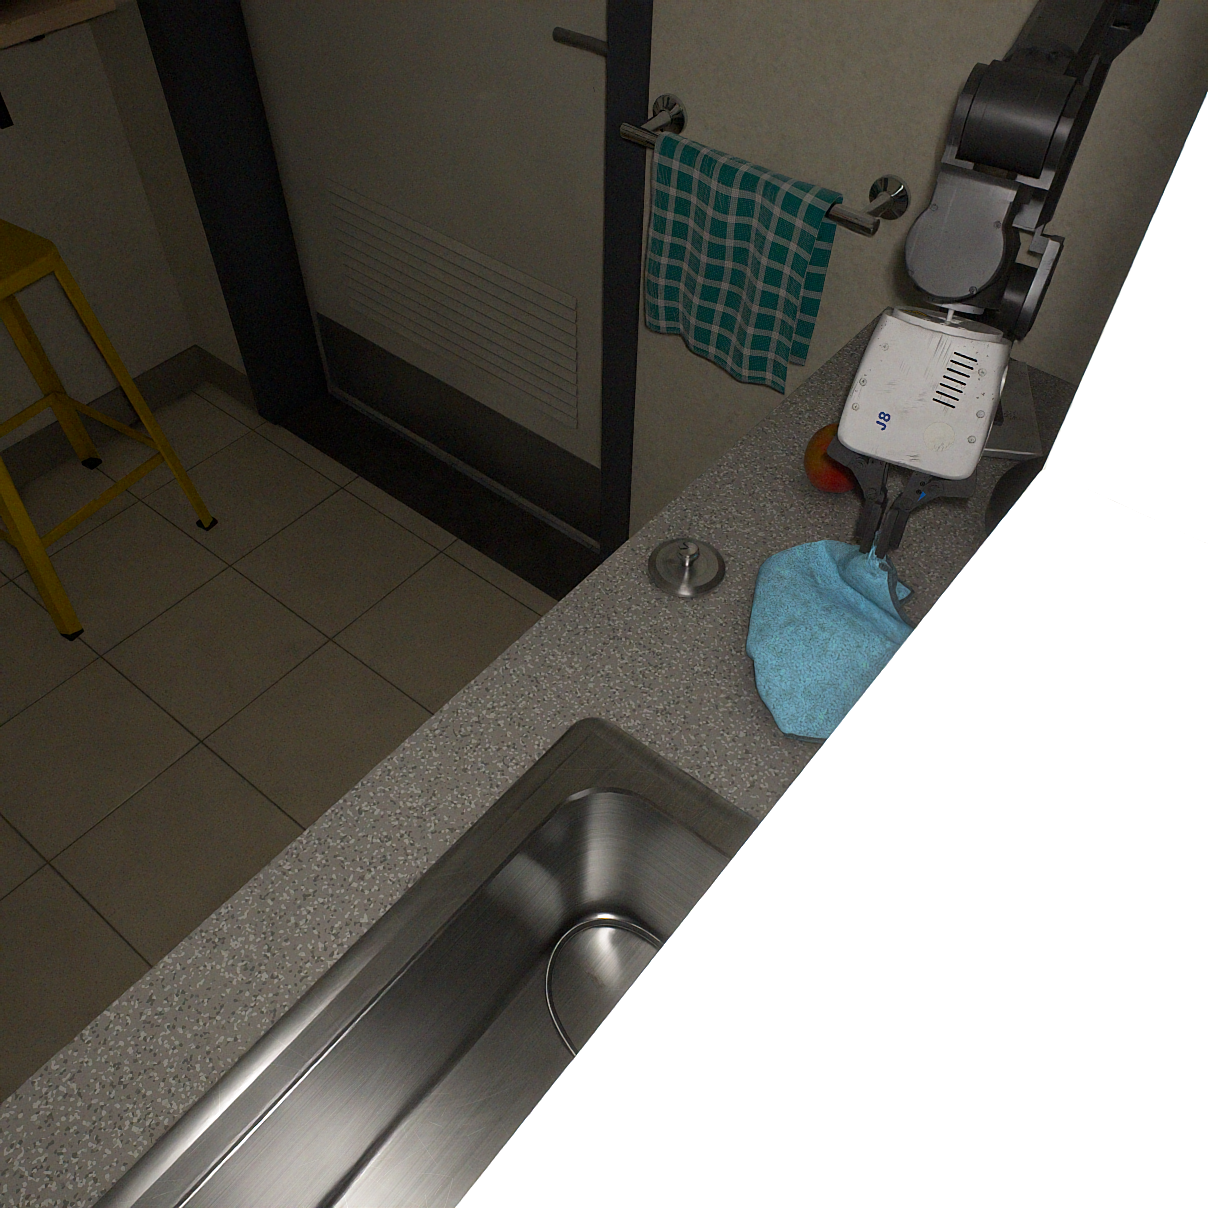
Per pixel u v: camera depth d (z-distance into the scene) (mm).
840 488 973
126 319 2287
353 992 678
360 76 1787
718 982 155
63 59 1928
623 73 1247
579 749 801
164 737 1875
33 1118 627
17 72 1877
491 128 1666
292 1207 711
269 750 1862
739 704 834
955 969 158
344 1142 731
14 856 1720
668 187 1210
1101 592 208
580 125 1548
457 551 2185
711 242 1211
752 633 845
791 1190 138
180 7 1789
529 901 802
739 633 882
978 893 166
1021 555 214
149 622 2046
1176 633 201
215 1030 663
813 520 971
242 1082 640
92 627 2033
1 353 2104
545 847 781
